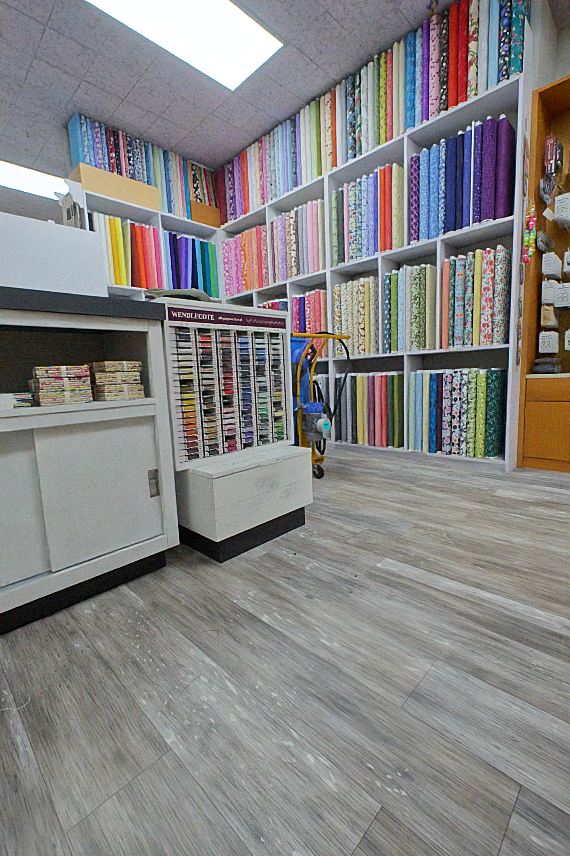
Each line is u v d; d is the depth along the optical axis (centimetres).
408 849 53.6
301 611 108.4
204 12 225.2
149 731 73.5
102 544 118.3
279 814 58.6
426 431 269.8
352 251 292.0
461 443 252.9
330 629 100.2
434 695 78.6
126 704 79.9
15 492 103.0
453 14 224.9
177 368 135.2
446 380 254.9
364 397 302.5
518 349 231.3
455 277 244.1
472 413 245.9
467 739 69.0
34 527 106.7
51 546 108.2
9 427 97.5
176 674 87.4
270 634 99.4
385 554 139.5
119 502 121.2
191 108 306.1
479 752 66.6
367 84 269.7
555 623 98.6
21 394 101.9
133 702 80.3
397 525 164.9
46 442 105.6
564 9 234.9
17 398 102.4
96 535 116.8
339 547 146.7
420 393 268.8
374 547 145.4
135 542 125.9
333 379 321.9
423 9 230.6
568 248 219.9
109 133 322.5
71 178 321.0
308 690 81.3
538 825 55.7
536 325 249.3
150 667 89.9
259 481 145.5
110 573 124.4
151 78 273.7
